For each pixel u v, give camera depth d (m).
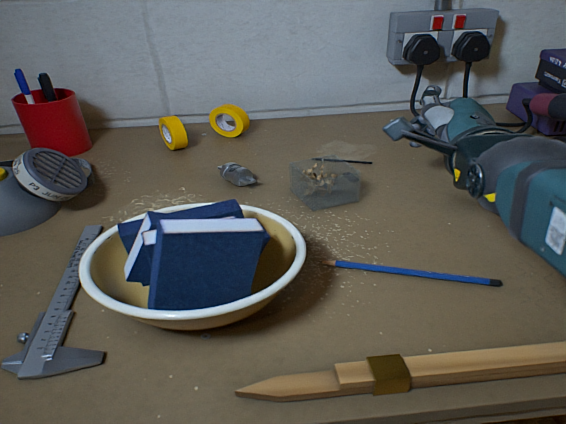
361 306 0.462
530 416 0.392
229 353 0.417
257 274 0.498
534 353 0.386
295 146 0.782
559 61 0.753
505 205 0.348
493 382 0.385
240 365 0.406
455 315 0.449
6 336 0.442
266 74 0.844
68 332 0.444
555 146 0.359
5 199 0.570
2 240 0.574
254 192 0.656
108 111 0.856
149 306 0.416
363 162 0.718
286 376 0.383
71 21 0.759
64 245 0.562
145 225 0.422
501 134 0.437
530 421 0.742
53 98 0.740
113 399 0.382
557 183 0.288
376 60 0.850
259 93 0.864
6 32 0.759
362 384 0.369
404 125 0.411
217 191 0.662
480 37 0.770
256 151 0.770
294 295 0.477
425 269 0.507
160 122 0.773
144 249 0.422
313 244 0.549
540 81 0.818
